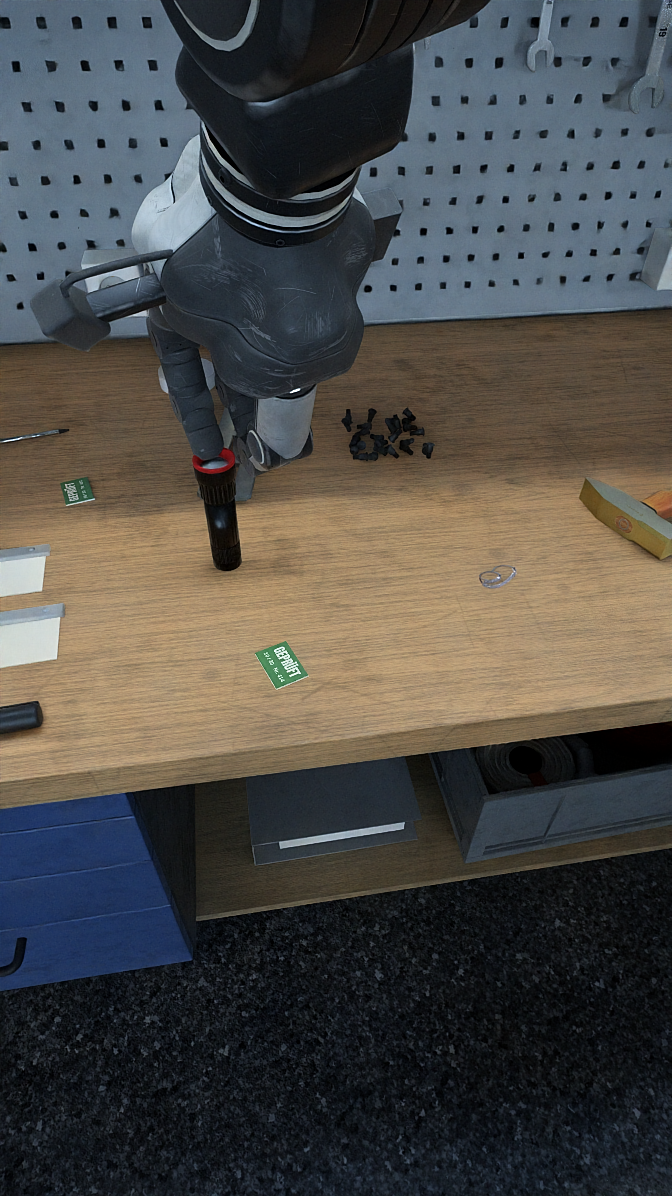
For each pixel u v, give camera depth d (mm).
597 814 1137
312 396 343
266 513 737
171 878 842
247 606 638
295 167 218
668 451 834
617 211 991
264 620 625
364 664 590
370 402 909
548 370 980
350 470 797
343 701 562
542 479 789
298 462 807
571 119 900
